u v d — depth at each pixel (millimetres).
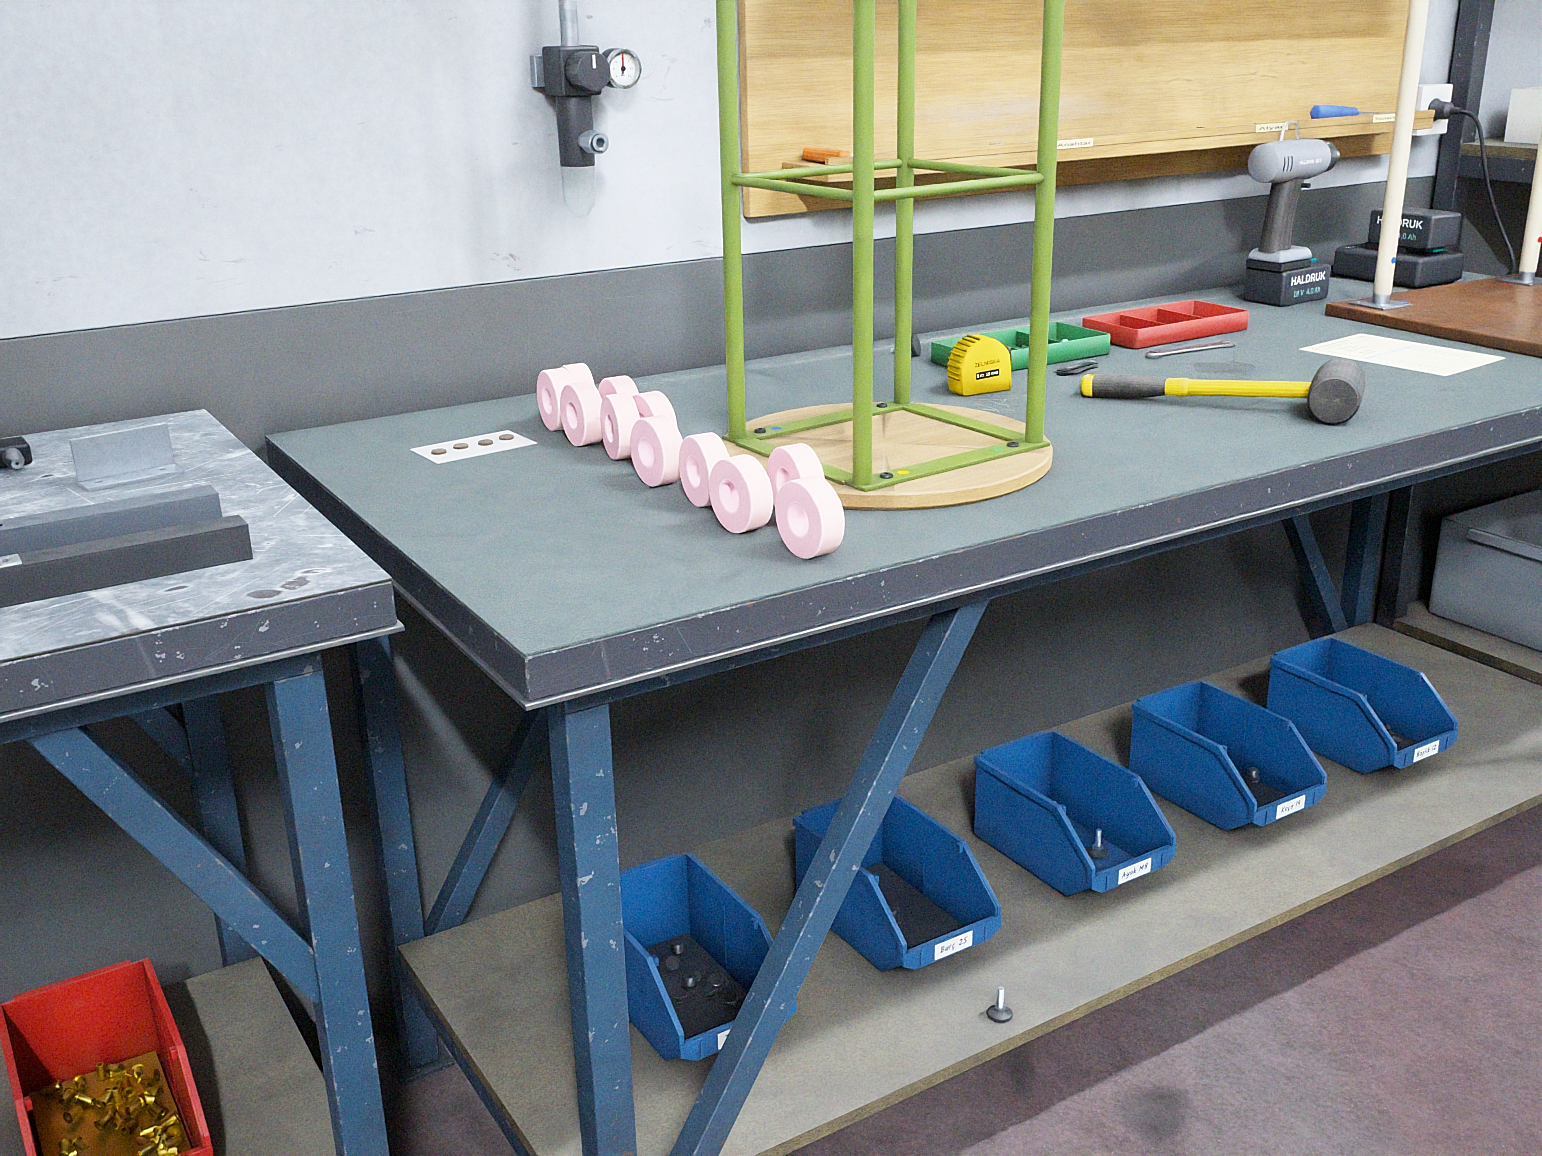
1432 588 2977
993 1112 1889
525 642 1141
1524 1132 1840
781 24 1901
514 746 1938
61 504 1354
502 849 2069
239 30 1587
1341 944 2210
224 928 1774
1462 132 2637
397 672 1905
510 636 1153
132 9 1529
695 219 1940
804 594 1246
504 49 1743
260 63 1608
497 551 1334
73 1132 1498
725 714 2207
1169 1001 2092
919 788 2263
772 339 2058
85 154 1545
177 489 1390
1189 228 2419
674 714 2157
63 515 1227
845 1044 1710
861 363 1381
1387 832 2121
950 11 2030
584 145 1737
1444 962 2165
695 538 1357
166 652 1088
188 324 1647
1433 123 2594
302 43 1624
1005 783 2038
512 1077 1667
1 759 1678
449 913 1940
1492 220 2838
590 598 1224
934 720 2441
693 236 1946
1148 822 2014
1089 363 1949
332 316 1729
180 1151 1470
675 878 1856
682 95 1879
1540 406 1748
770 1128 1584
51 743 1117
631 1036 1730
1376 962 2167
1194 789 2157
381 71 1677
